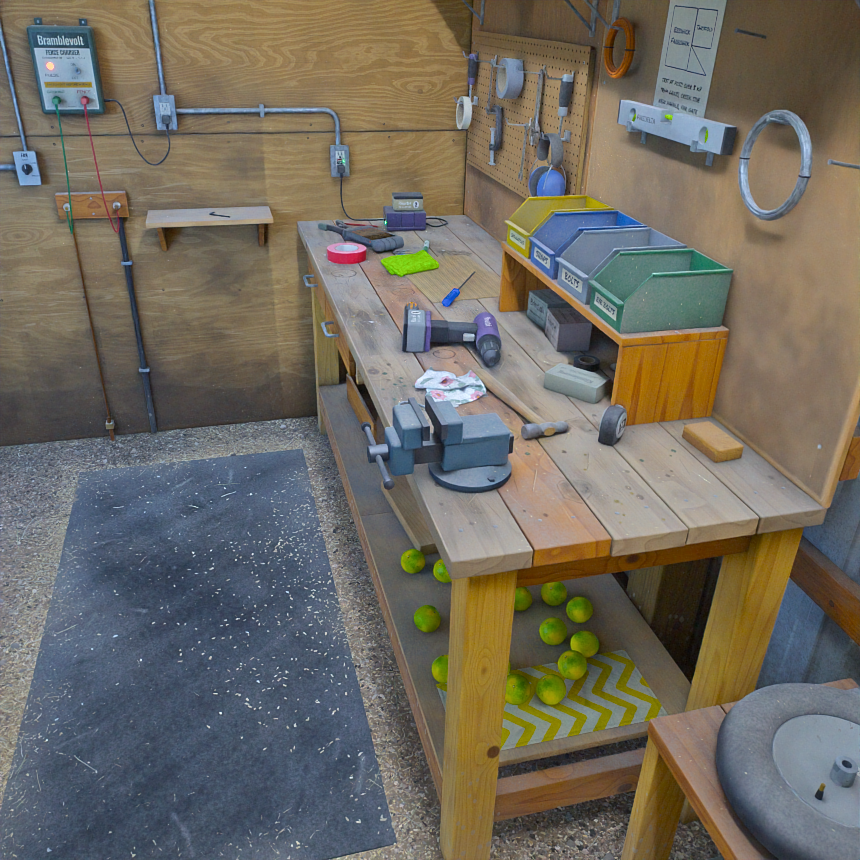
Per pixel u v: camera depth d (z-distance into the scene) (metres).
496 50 2.654
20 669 2.222
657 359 1.597
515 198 2.685
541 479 1.466
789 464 1.476
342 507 2.960
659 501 1.411
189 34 2.757
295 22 2.822
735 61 1.509
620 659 1.976
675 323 1.592
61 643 2.310
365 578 2.603
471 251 2.782
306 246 2.851
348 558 2.694
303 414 3.566
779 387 1.481
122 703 2.120
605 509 1.385
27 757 1.964
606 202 2.064
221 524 2.845
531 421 1.637
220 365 3.358
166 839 1.783
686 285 1.556
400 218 2.972
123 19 2.688
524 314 2.235
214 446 3.338
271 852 1.762
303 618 2.426
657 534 1.327
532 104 2.409
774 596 1.535
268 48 2.839
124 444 3.336
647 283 1.534
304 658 2.280
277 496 3.012
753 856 1.228
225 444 3.355
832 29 1.271
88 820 1.819
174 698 2.139
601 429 1.574
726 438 1.560
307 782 1.921
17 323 3.068
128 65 2.755
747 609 1.533
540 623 2.086
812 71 1.321
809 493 1.433
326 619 2.424
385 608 2.193
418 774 1.949
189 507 2.934
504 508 1.381
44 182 2.861
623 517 1.365
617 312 1.574
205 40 2.778
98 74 2.682
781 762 1.304
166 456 3.260
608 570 1.422
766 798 1.220
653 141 1.816
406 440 1.366
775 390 1.493
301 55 2.877
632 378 1.604
